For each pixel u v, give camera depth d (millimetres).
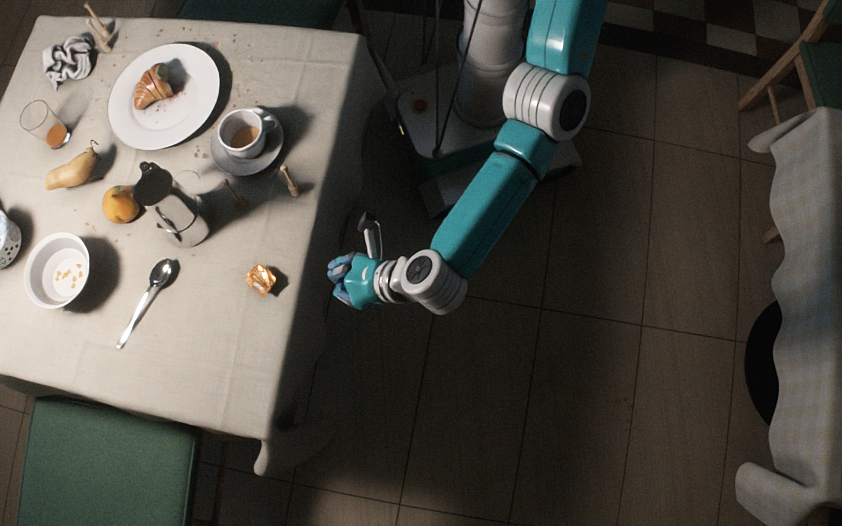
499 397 1826
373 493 1768
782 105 2041
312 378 1855
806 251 1229
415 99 1800
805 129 1281
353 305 931
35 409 1373
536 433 1797
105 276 1160
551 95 794
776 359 1278
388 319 1892
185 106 1237
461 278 857
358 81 1315
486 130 1769
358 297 915
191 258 1163
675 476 1750
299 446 1181
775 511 1155
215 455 1805
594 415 1804
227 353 1117
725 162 1989
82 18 1321
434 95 1802
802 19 2137
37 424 1358
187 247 1169
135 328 1133
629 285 1896
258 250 1163
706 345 1843
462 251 831
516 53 1501
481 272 1919
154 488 1318
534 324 1875
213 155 1196
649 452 1771
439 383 1841
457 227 840
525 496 1754
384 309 1900
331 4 1619
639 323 1866
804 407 1138
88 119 1249
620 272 1907
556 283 1904
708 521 1712
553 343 1860
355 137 1354
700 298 1879
